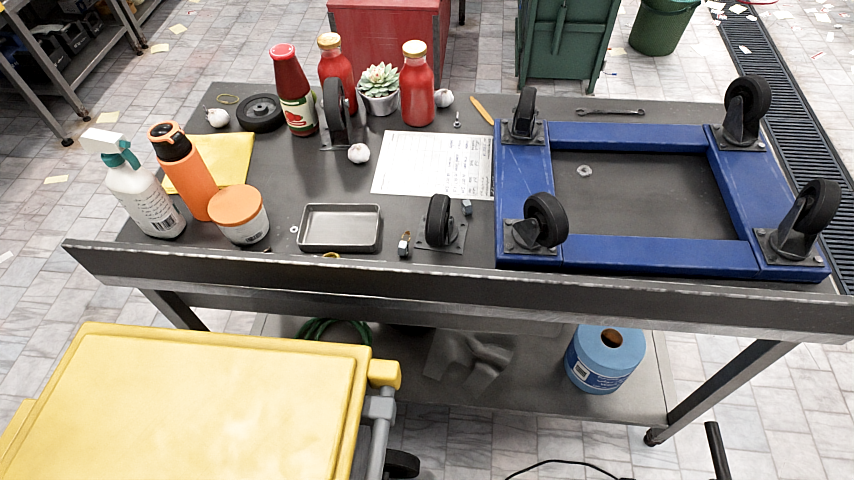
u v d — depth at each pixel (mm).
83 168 2450
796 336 867
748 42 2961
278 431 733
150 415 753
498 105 1250
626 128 1130
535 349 1568
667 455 1571
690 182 1072
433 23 2320
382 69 1185
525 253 914
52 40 2551
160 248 875
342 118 1117
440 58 2554
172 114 2691
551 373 1519
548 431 1625
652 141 1101
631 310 855
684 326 881
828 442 1582
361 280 871
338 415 745
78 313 1946
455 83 2793
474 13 3251
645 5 2726
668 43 2822
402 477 1518
